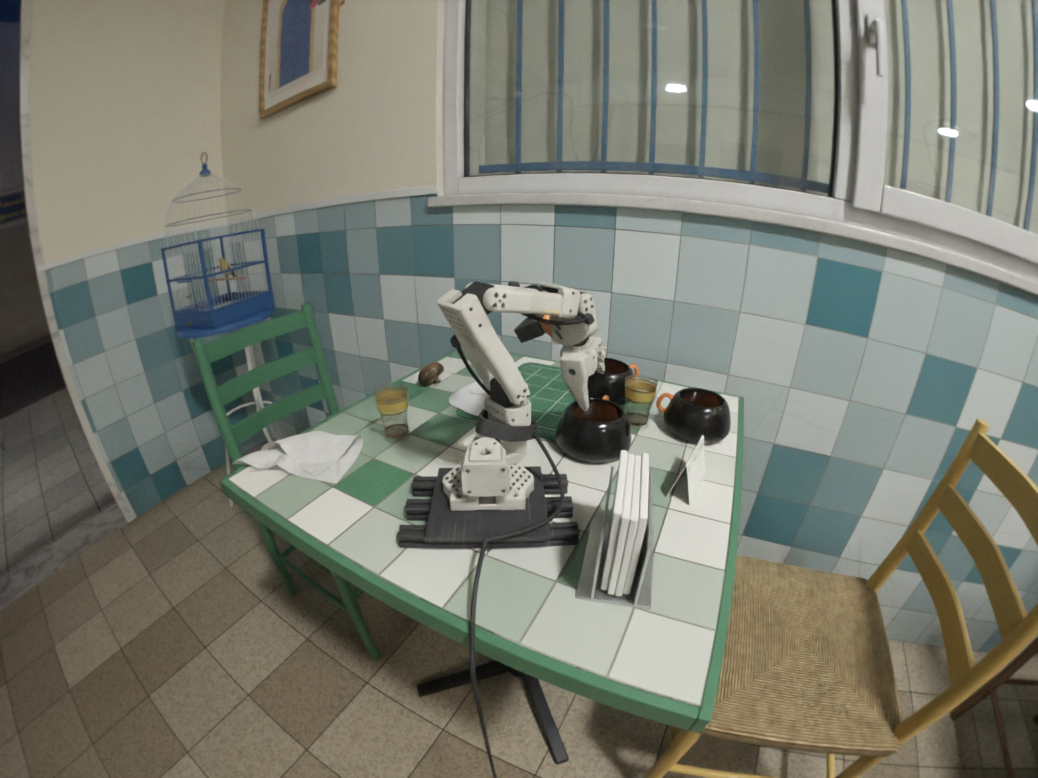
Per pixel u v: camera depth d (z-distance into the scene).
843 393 0.802
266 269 1.285
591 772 0.744
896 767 0.581
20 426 1.963
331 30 0.926
